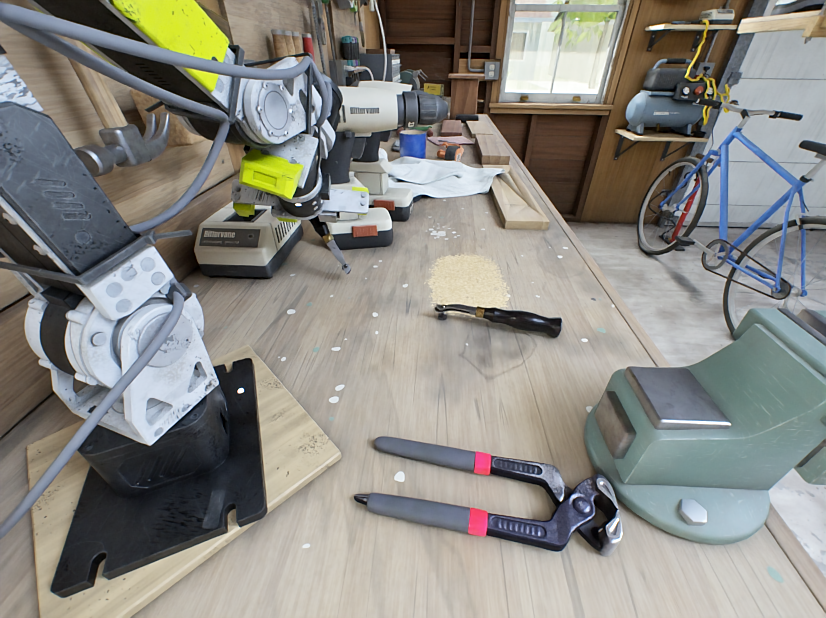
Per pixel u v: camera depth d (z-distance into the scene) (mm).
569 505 273
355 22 1694
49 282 210
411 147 1094
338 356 428
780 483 1234
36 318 215
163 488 278
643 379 283
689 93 2309
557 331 446
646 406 267
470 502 291
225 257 546
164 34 204
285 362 419
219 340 450
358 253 648
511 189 900
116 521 258
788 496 1197
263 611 233
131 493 269
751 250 1819
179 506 267
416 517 270
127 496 270
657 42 2403
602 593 242
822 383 225
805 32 1365
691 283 2312
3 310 358
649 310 2063
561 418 358
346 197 457
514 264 620
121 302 209
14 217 168
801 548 266
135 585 235
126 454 249
